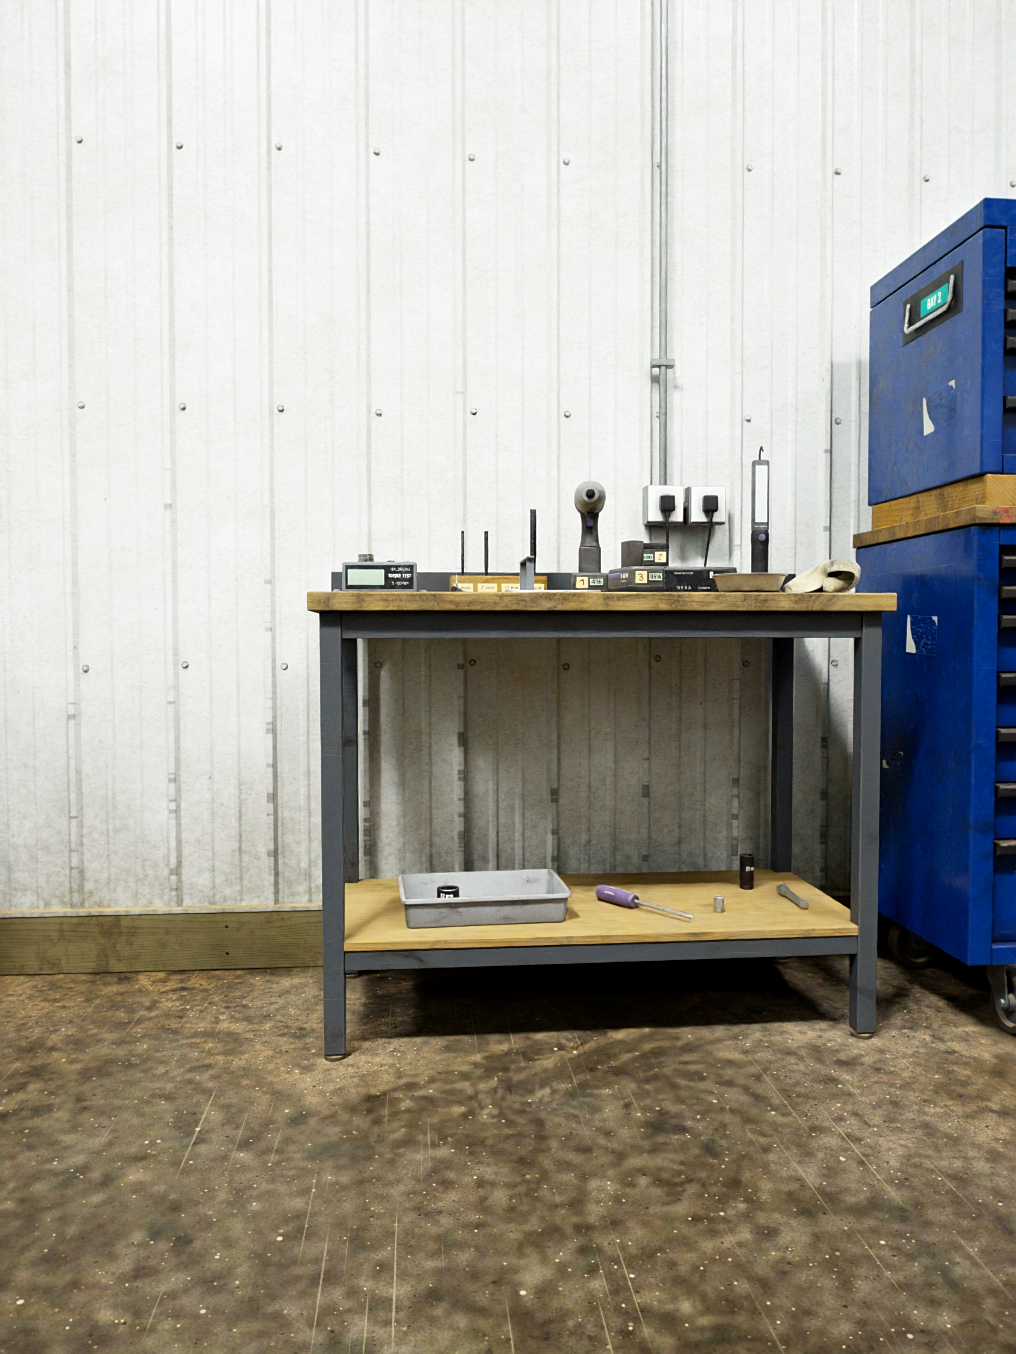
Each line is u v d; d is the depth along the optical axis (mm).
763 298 2459
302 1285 1215
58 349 2309
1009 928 1954
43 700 2337
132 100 2300
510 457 2416
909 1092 1730
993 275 1883
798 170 2453
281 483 2368
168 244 2307
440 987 2260
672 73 2415
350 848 2305
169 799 2356
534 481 2424
